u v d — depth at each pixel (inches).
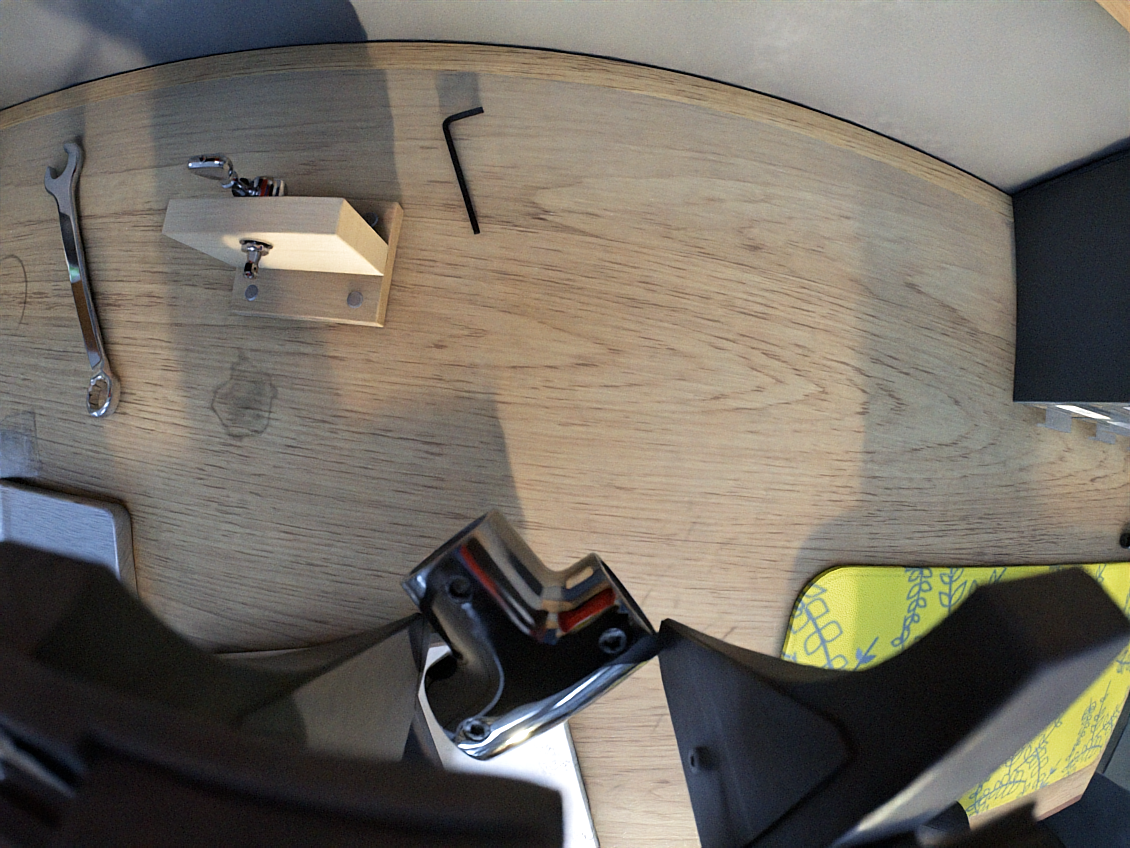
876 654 9.74
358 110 8.51
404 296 8.81
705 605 9.52
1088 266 7.42
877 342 9.51
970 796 10.48
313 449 8.83
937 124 8.26
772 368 9.36
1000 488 9.99
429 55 8.53
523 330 9.00
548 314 9.01
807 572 9.66
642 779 9.68
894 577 9.65
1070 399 8.05
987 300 9.70
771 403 9.40
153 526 8.62
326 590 8.98
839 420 9.53
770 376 9.37
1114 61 4.11
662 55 8.52
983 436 9.86
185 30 7.06
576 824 8.93
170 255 8.35
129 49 7.12
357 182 8.61
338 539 8.95
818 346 9.41
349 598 9.02
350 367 8.80
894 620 9.72
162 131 8.12
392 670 4.07
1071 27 4.08
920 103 7.81
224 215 5.87
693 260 9.15
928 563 9.91
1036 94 5.99
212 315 8.52
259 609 8.89
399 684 4.24
